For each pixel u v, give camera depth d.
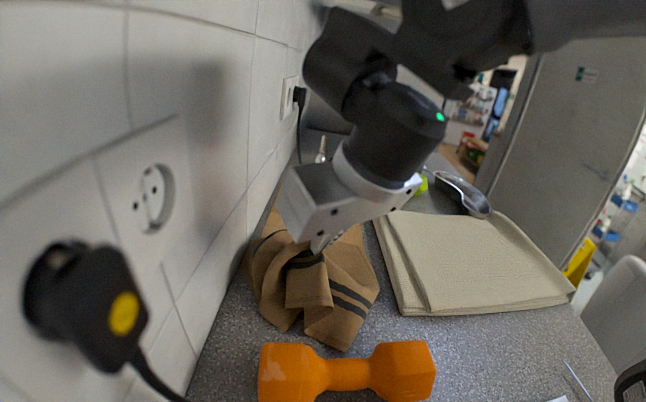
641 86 0.764
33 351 0.050
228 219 0.291
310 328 0.286
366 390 0.234
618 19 0.065
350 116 0.177
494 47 0.110
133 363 0.085
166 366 0.163
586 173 1.142
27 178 0.056
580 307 1.553
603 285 1.068
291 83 0.501
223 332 0.263
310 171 0.186
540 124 1.549
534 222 1.528
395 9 0.937
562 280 0.387
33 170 0.058
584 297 1.661
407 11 0.118
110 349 0.065
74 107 0.071
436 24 0.111
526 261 0.448
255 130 0.341
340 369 0.210
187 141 0.169
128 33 0.088
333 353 0.267
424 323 0.321
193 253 0.206
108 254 0.070
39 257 0.058
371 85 0.167
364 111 0.168
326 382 0.202
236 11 0.192
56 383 0.057
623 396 0.106
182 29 0.128
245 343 0.258
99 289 0.062
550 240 1.360
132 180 0.107
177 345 0.183
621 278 0.915
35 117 0.055
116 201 0.097
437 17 0.109
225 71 0.206
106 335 0.064
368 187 0.181
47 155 0.063
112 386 0.099
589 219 1.092
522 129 1.744
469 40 0.104
